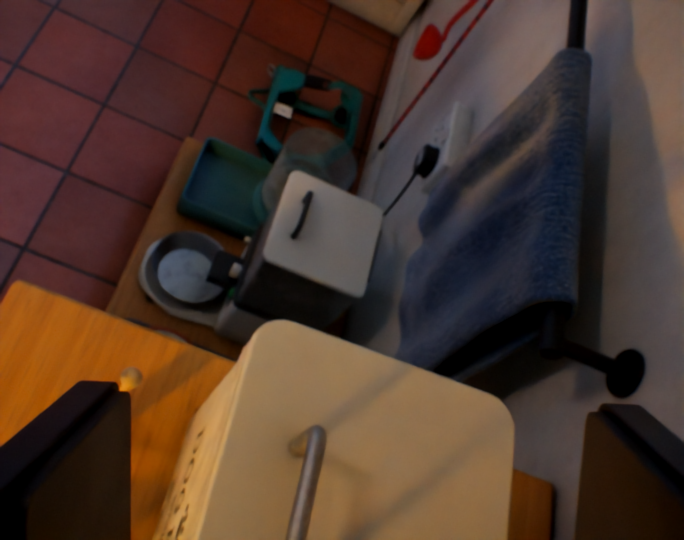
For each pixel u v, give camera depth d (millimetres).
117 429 106
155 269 1363
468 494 401
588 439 111
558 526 615
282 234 1143
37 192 1508
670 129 695
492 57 1303
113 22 1771
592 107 864
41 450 84
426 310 844
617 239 704
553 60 768
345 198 1222
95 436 96
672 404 548
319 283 1139
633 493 94
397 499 384
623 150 759
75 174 1560
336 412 392
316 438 342
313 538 358
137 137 1657
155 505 500
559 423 673
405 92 1866
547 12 1133
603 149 799
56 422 92
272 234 1136
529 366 762
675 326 579
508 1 1348
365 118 1955
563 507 619
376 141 1879
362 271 1171
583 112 713
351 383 403
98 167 1586
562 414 674
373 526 372
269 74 1892
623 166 747
